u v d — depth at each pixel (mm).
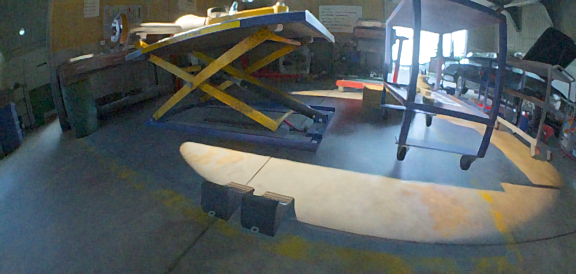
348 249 454
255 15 746
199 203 632
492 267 255
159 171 816
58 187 589
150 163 884
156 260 397
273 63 5692
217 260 428
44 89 2535
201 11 3745
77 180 679
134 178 750
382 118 1506
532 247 204
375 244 456
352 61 4371
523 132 818
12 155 885
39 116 2469
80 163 850
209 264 414
